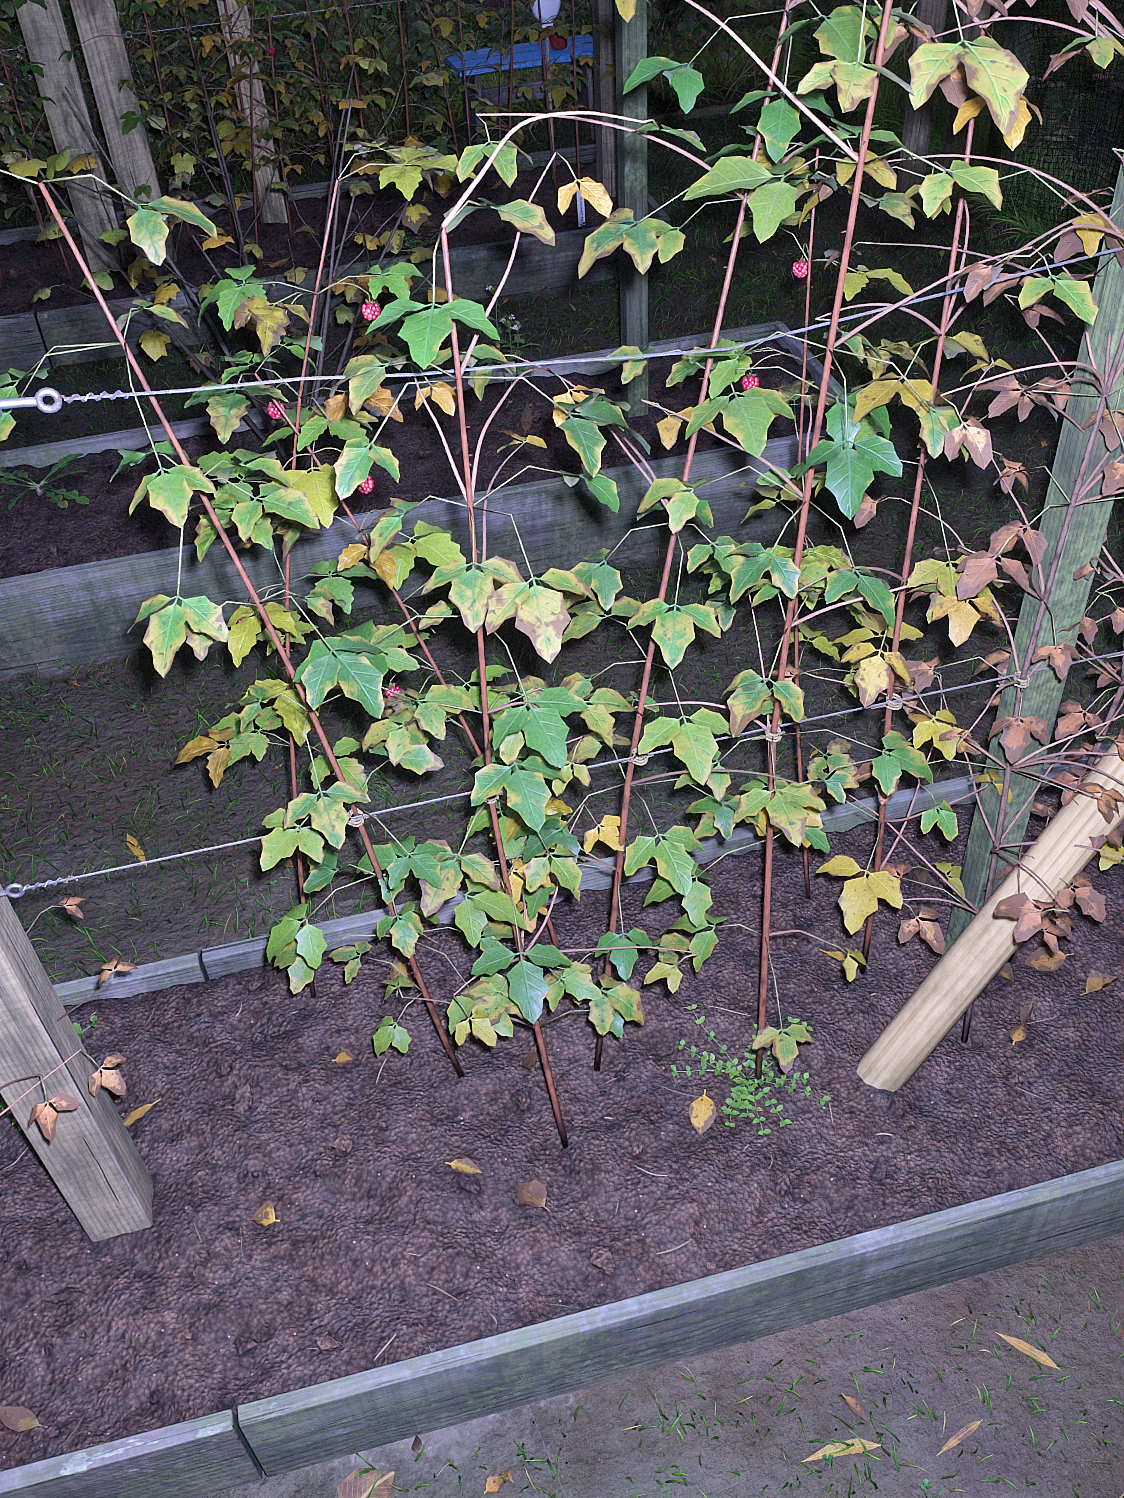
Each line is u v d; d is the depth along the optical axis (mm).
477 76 4537
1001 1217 1559
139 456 1147
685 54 4856
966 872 1707
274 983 1888
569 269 3846
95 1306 1559
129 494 2788
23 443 3330
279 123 3615
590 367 3105
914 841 2031
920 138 4186
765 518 2871
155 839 2291
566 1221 1615
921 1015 1646
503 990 1495
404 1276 1564
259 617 2707
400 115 4924
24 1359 1516
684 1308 1501
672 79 1088
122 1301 1553
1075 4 913
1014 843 1546
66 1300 1558
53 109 3519
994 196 882
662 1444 1528
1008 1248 1625
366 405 1276
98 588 2570
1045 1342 1590
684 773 1398
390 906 1448
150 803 2358
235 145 3633
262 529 1309
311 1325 1539
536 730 1094
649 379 3069
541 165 4284
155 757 2447
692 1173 1634
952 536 2843
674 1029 1797
